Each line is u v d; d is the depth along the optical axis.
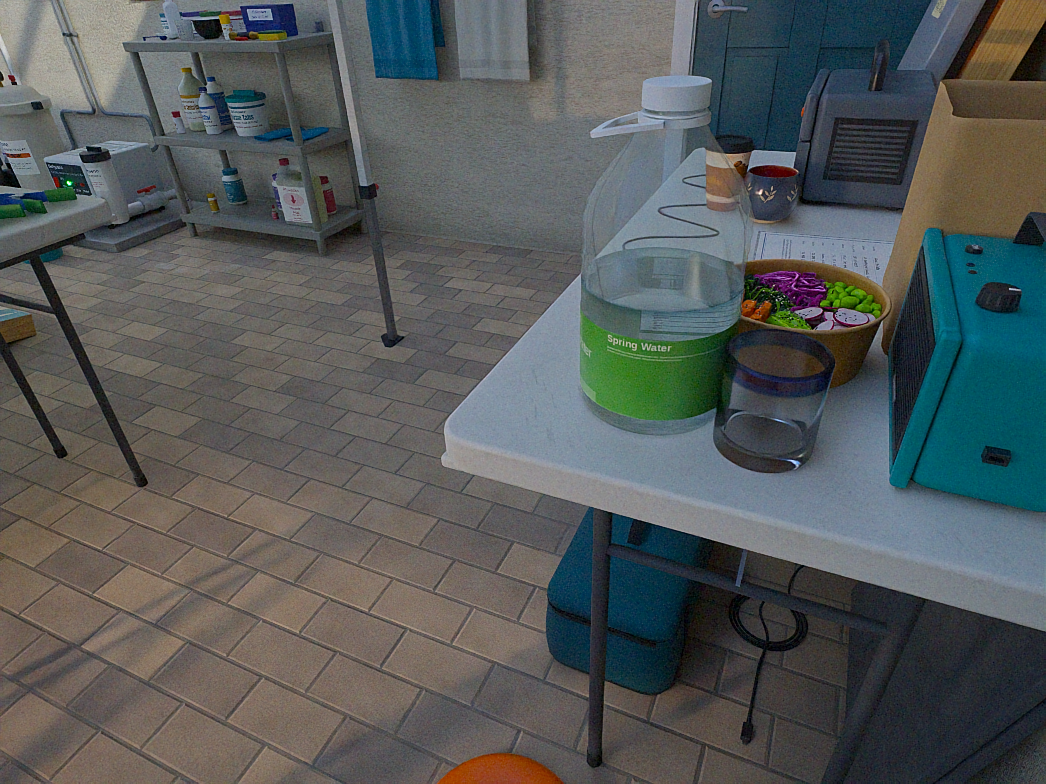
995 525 0.514
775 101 2.337
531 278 2.779
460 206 3.094
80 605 1.421
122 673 1.277
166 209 3.665
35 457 1.873
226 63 3.226
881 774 0.931
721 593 1.375
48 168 3.325
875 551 0.503
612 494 0.586
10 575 1.502
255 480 1.747
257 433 1.925
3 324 2.417
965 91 0.741
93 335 2.506
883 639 0.704
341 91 2.978
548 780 1.050
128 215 3.313
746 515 0.538
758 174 1.117
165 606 1.409
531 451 0.616
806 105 1.082
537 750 1.118
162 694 1.236
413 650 1.292
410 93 2.898
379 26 2.689
